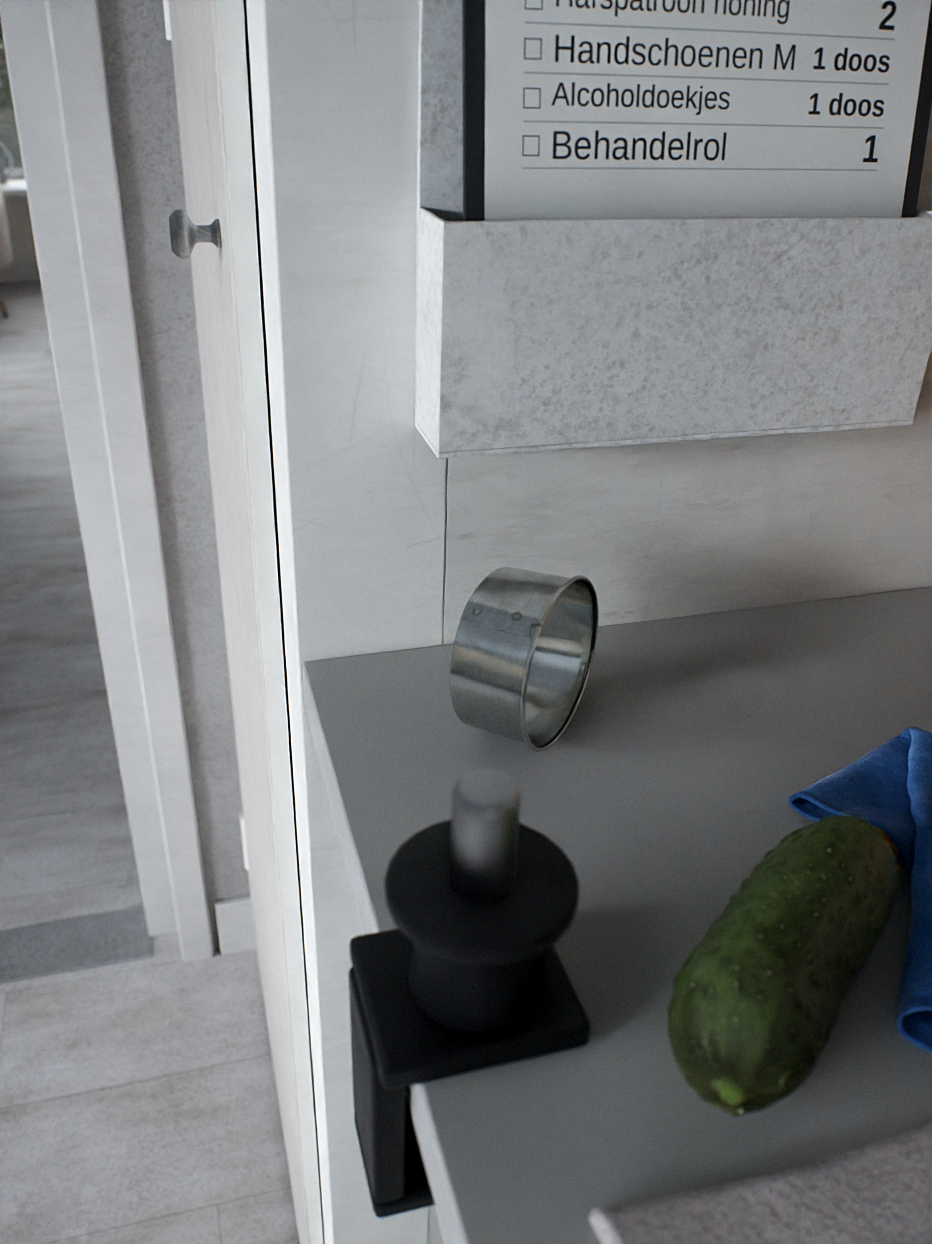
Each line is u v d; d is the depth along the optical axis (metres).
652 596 0.605
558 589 0.464
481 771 0.327
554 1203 0.304
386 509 0.532
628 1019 0.362
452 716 0.519
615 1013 0.365
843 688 0.552
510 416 0.475
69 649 2.255
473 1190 0.307
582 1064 0.346
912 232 0.485
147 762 1.404
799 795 0.456
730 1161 0.317
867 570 0.641
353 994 0.365
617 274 0.456
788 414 0.515
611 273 0.455
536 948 0.317
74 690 2.119
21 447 3.296
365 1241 0.850
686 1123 0.328
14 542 2.702
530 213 0.449
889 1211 0.298
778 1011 0.313
